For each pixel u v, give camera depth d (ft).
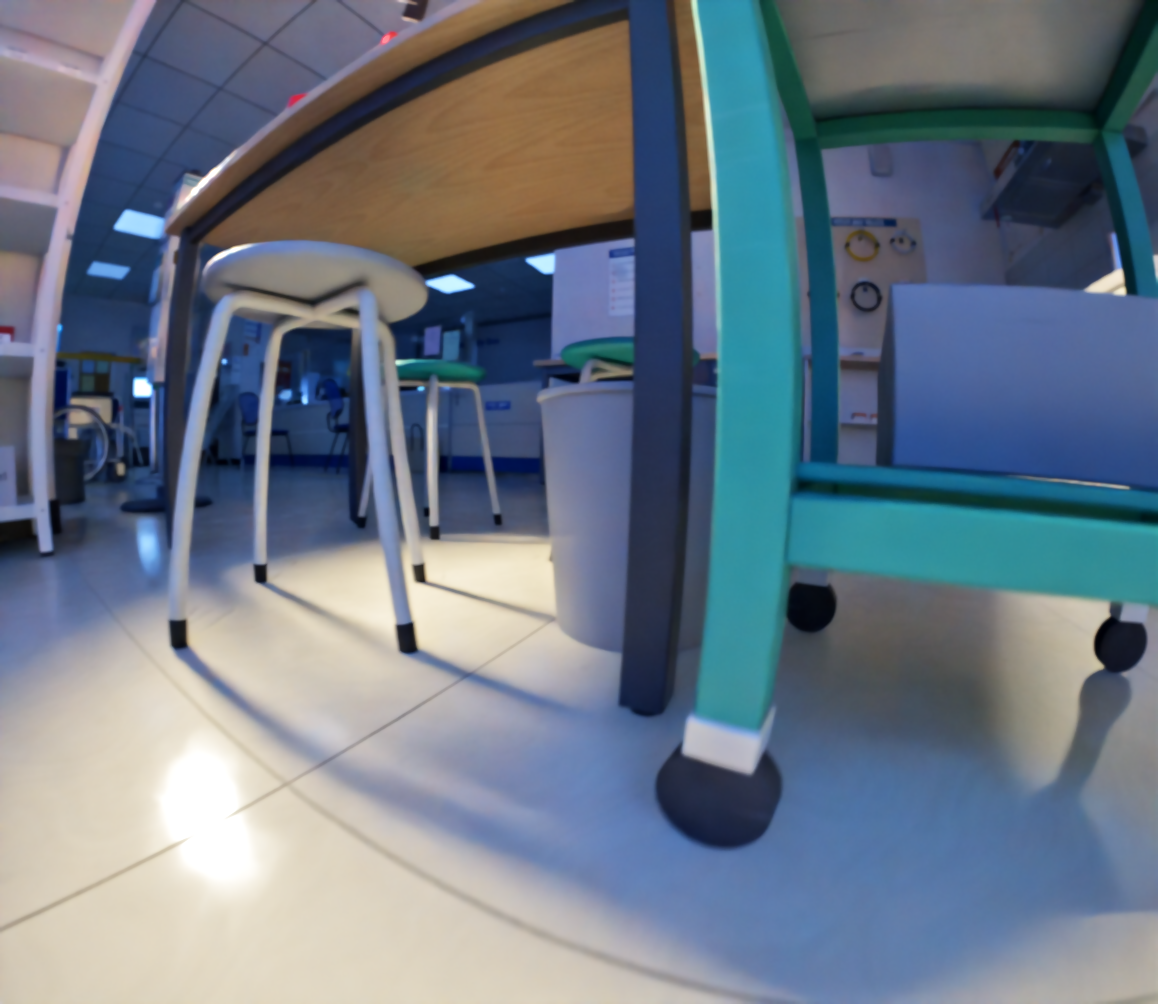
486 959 0.489
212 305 20.962
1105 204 3.310
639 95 1.028
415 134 1.891
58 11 1.267
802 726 1.118
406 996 0.408
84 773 0.634
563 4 1.109
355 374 4.093
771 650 0.637
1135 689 0.868
